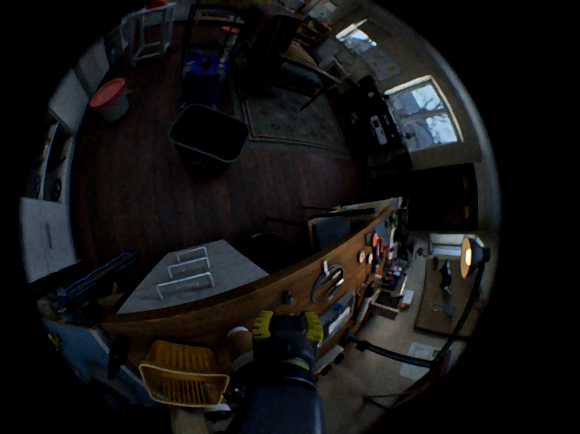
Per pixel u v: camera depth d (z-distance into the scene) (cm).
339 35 85.1
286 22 22.7
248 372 10.4
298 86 90.9
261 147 105.2
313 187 129.4
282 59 51.6
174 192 78.5
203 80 52.3
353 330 43.6
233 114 95.2
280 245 82.3
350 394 15.1
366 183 191.9
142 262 67.2
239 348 14.7
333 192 144.0
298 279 26.5
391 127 110.7
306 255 124.1
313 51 166.9
